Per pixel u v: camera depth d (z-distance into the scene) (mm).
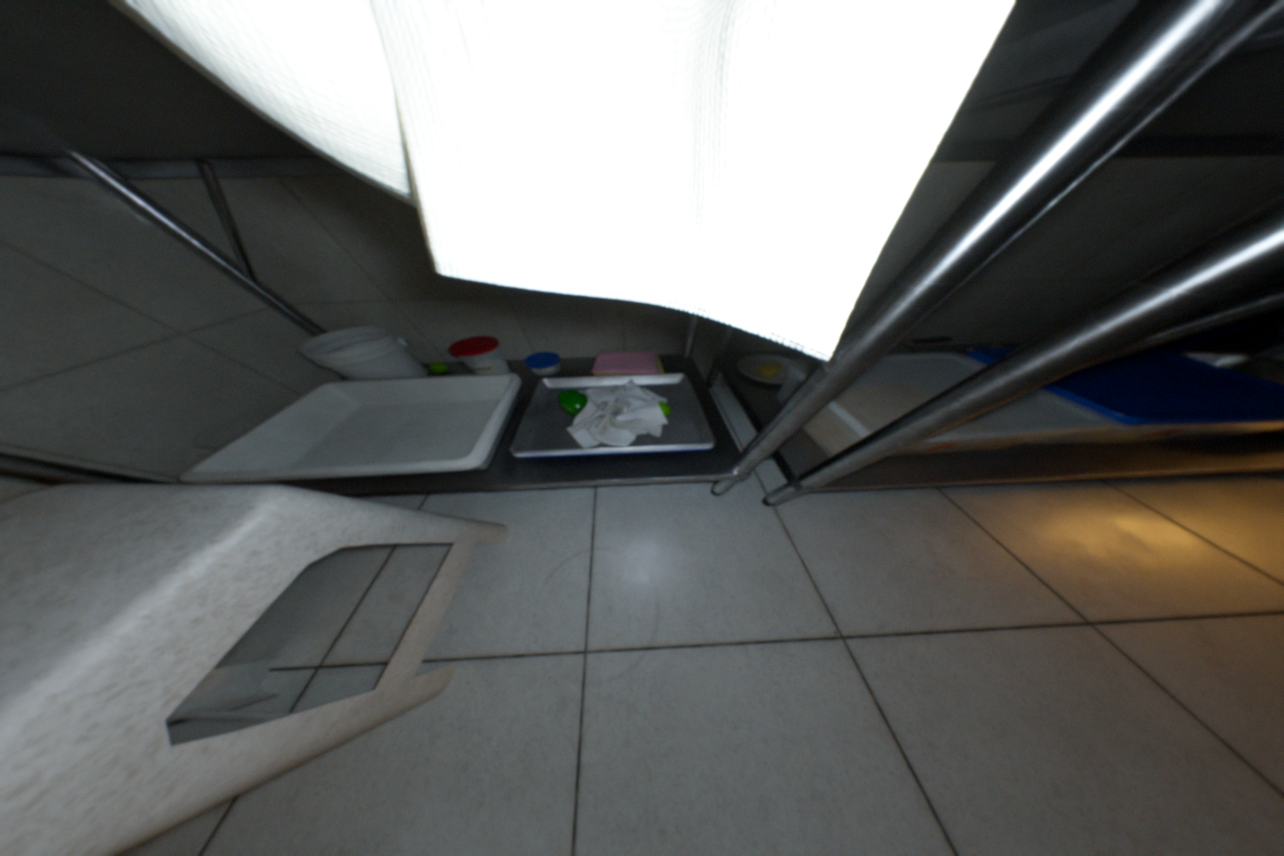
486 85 56
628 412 551
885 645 415
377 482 476
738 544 541
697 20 53
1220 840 286
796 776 323
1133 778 318
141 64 154
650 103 64
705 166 63
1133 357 548
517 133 63
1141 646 409
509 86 57
